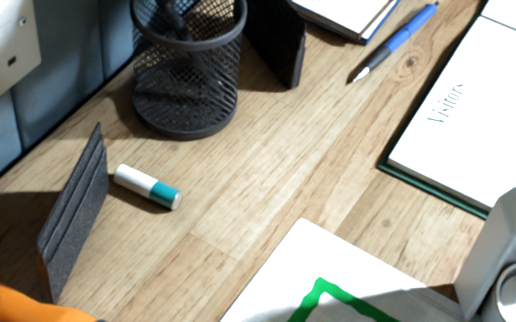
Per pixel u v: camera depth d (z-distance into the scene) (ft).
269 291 1.804
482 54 2.321
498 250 1.635
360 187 2.025
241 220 1.926
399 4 2.503
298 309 1.782
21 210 1.884
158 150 2.039
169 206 1.901
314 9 2.359
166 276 1.809
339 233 1.929
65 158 1.994
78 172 1.700
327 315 1.780
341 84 2.253
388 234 1.941
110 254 1.831
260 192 1.985
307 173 2.038
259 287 1.808
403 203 2.006
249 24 2.292
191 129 2.043
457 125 2.143
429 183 2.044
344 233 1.931
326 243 1.904
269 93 2.204
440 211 2.001
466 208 2.005
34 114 2.008
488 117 2.170
